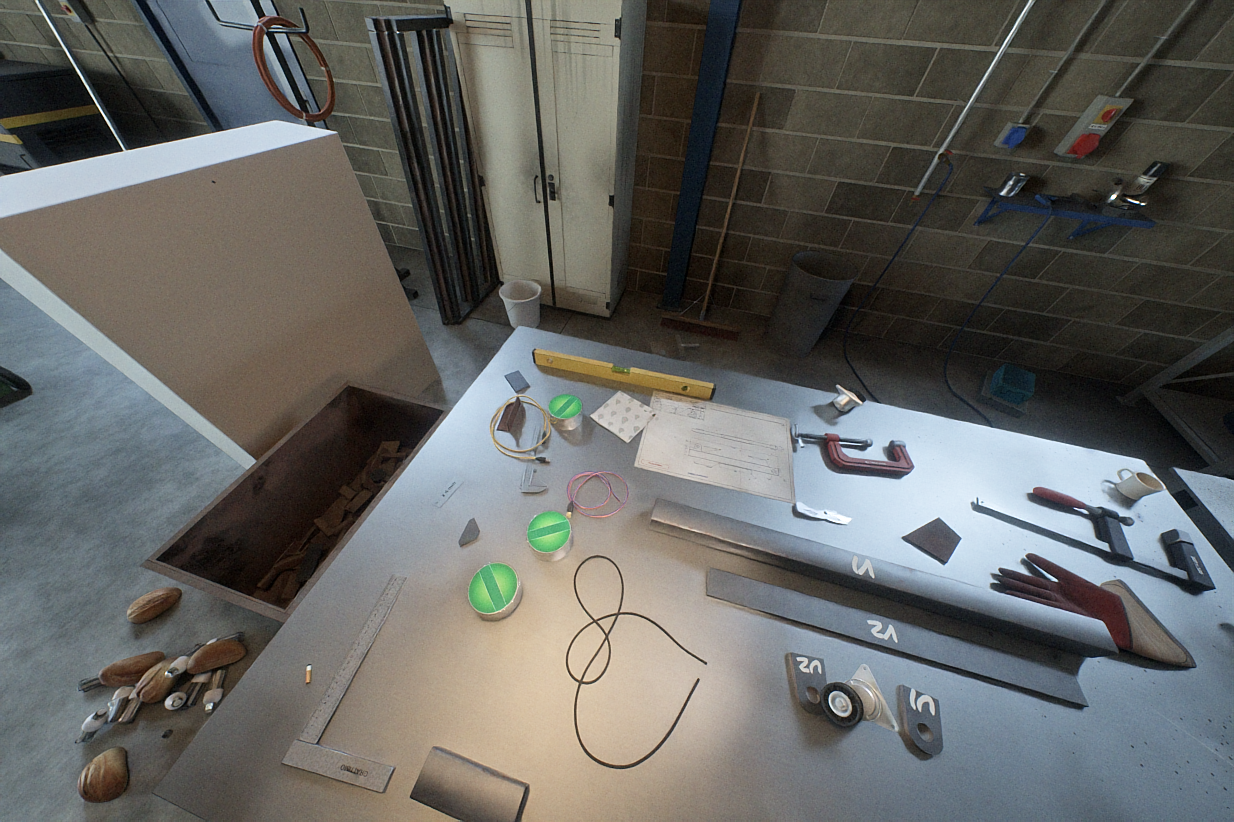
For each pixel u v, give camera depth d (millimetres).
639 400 1152
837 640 740
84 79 2771
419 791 551
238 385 1424
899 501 954
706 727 644
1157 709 687
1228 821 594
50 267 961
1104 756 640
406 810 565
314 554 1377
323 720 624
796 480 983
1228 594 832
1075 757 638
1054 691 690
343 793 574
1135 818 592
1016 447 1089
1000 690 696
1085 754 641
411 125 1872
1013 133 1892
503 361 1244
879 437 1093
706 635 736
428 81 1939
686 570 818
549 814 568
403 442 1775
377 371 1985
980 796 601
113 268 1056
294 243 1446
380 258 1797
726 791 593
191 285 1216
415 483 931
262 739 610
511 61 1889
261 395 1508
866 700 631
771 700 672
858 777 610
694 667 700
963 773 618
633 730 637
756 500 939
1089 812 594
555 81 1897
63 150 3147
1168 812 598
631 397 1159
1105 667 728
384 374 2033
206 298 1260
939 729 647
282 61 2031
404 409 1544
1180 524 944
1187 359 2272
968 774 618
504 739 623
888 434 1102
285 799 567
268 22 1871
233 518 1226
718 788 595
